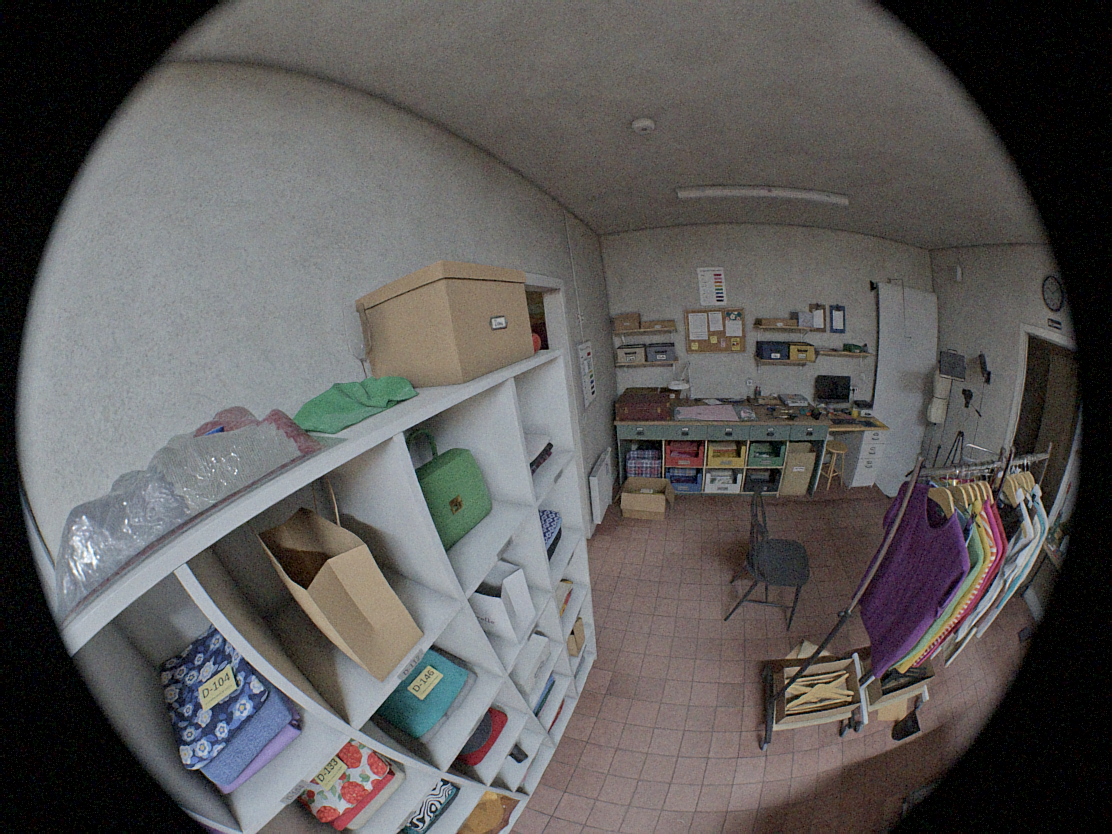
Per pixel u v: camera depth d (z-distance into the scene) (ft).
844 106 1.110
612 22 1.093
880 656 1.241
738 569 6.360
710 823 1.147
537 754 2.893
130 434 0.563
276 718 0.509
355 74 1.218
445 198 3.112
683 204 6.875
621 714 3.709
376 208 2.242
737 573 5.845
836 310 7.517
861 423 6.942
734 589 5.824
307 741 0.551
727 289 9.235
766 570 4.233
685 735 2.969
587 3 0.847
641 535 8.560
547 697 3.206
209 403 1.143
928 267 4.419
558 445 3.491
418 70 1.519
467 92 2.130
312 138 1.343
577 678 4.399
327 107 1.298
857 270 6.534
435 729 1.395
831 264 7.028
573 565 4.115
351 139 1.708
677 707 3.565
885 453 7.558
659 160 4.358
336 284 2.031
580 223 8.310
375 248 2.341
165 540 0.369
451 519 2.051
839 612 1.893
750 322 9.292
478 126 2.942
